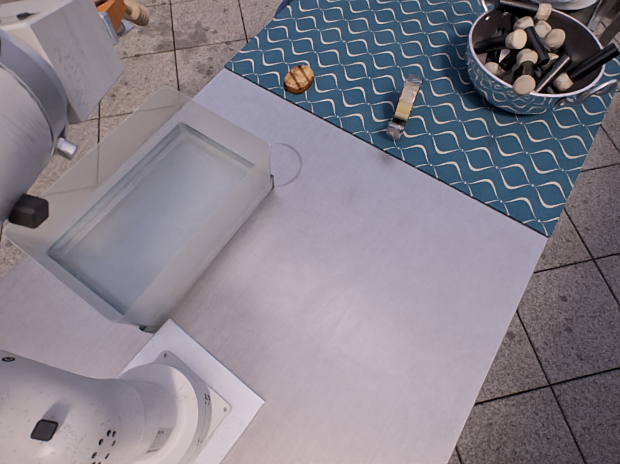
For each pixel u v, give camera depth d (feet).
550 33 2.197
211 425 1.607
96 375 1.743
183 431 1.397
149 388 1.275
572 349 4.502
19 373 0.894
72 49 0.720
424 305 1.873
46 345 1.799
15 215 0.528
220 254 1.994
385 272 1.947
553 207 2.089
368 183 2.171
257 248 2.007
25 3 0.774
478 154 2.242
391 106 2.403
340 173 2.201
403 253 1.991
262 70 2.542
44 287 1.922
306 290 1.909
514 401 4.266
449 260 1.973
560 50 2.260
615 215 5.253
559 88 2.252
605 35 2.945
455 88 2.464
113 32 0.908
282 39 2.668
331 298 1.891
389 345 1.793
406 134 2.308
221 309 1.870
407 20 2.746
